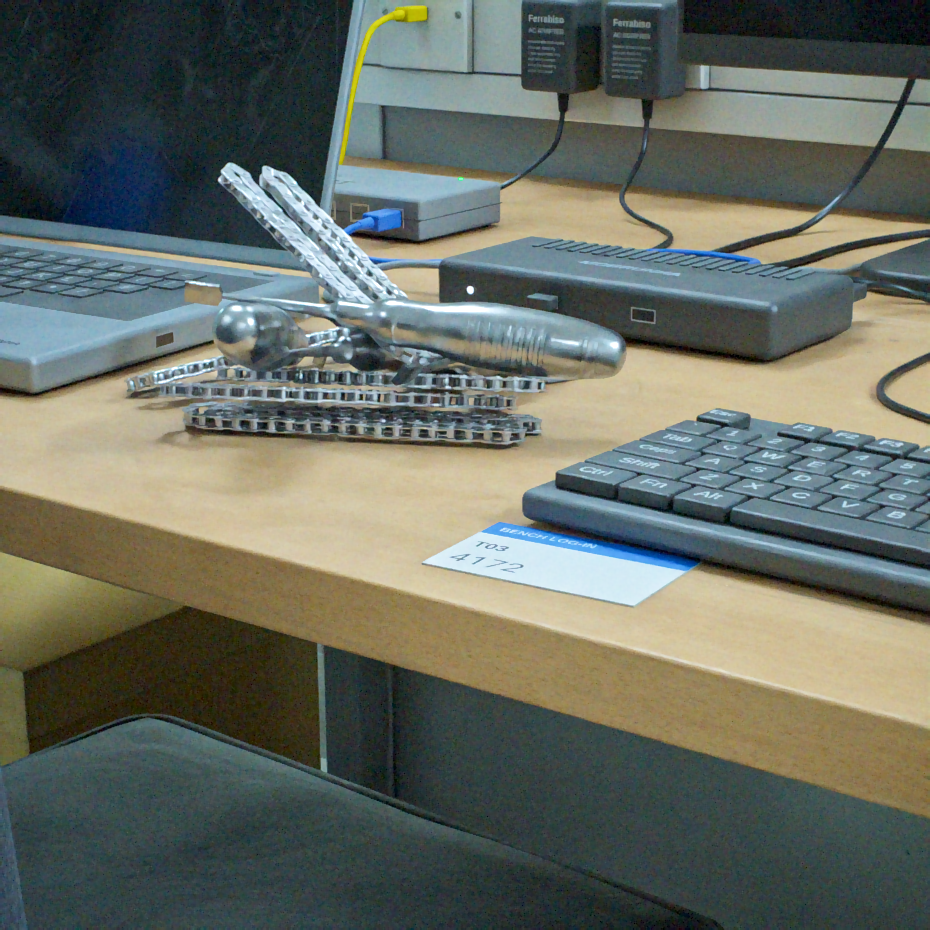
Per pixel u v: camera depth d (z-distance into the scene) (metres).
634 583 0.711
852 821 1.599
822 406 0.939
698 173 1.547
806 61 1.240
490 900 1.064
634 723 0.661
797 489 0.748
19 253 1.194
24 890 1.071
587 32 1.480
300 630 0.743
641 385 0.978
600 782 1.744
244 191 0.961
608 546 0.749
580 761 1.752
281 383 0.985
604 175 1.599
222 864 1.108
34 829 1.132
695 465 0.779
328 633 0.735
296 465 0.853
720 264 1.092
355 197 1.354
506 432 0.870
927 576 0.677
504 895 1.069
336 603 0.729
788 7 1.238
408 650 0.713
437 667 0.707
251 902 1.067
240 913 1.052
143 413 0.933
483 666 0.694
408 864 1.105
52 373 0.964
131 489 0.822
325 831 1.146
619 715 0.664
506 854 1.118
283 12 1.149
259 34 1.157
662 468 0.774
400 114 1.706
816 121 1.420
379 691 1.799
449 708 1.829
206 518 0.785
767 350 1.009
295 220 0.965
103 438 0.894
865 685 0.625
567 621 0.678
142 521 0.783
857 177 1.372
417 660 0.712
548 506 0.764
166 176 1.185
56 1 1.239
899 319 1.113
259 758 1.245
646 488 0.750
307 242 0.941
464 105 1.598
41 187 1.235
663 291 1.039
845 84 1.401
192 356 1.039
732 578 0.717
